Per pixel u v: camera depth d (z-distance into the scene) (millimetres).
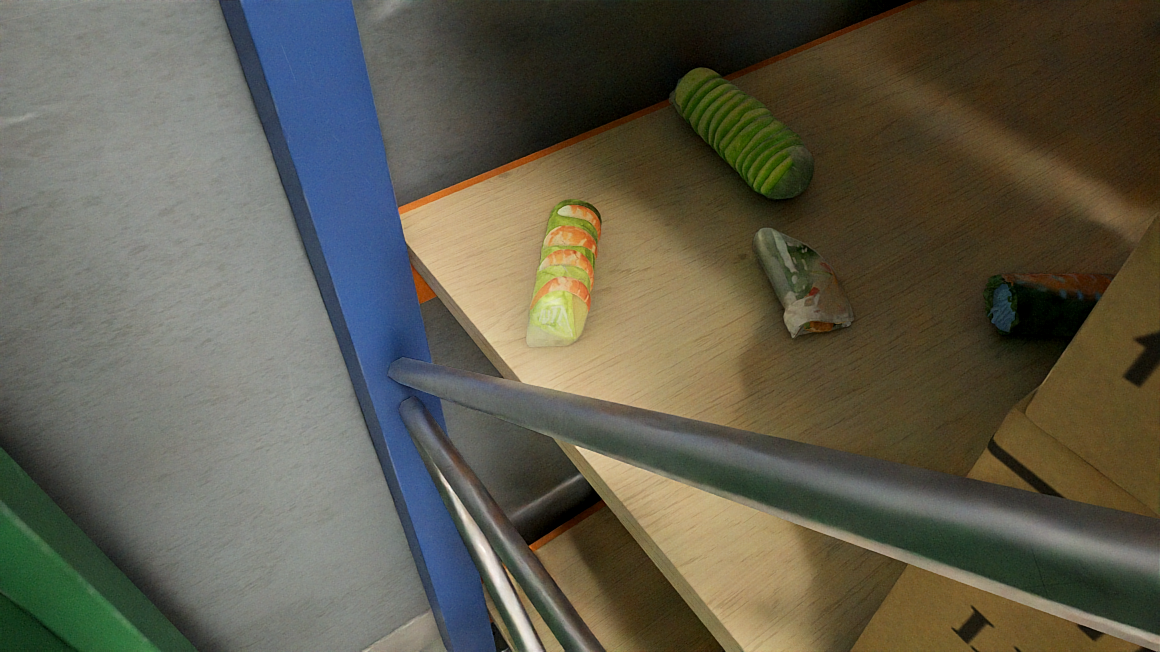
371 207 536
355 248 550
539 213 605
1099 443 196
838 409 474
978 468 237
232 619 867
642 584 1085
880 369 495
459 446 920
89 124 475
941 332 517
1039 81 732
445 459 633
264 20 420
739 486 219
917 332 517
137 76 475
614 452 288
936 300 537
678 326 522
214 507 742
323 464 796
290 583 889
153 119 495
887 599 308
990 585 154
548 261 520
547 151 667
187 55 484
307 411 736
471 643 1090
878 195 617
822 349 507
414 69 582
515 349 510
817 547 413
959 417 469
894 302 536
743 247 576
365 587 989
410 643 1148
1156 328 171
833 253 571
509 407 387
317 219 517
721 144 629
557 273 511
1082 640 232
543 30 628
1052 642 242
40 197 484
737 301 538
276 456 749
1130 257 171
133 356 591
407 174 636
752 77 742
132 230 531
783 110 702
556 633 528
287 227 601
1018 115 693
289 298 643
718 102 632
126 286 553
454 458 633
